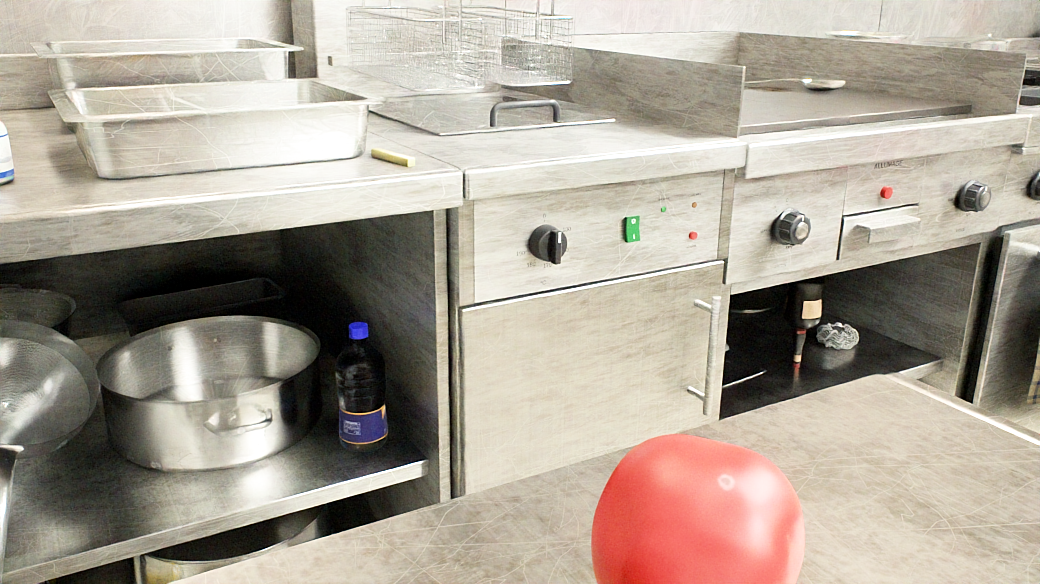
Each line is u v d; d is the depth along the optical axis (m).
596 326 1.117
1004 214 1.493
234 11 1.478
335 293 1.355
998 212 1.483
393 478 1.095
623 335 1.143
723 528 0.230
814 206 1.255
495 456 1.094
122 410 1.066
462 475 1.085
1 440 1.149
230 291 1.517
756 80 1.834
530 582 0.297
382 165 0.960
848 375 1.525
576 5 1.797
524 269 1.038
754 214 1.200
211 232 0.826
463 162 0.980
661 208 1.115
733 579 0.228
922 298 1.617
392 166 0.956
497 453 1.095
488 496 0.346
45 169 0.924
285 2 1.515
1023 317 1.573
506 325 1.047
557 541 0.319
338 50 1.436
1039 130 1.441
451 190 0.939
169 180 0.879
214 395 1.265
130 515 0.991
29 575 0.906
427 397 1.087
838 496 0.349
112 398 1.073
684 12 1.935
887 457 0.378
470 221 0.984
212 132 0.903
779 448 0.384
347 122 0.971
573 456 1.159
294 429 1.129
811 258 1.282
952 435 0.397
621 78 1.343
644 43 1.814
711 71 1.172
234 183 0.869
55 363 1.237
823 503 0.344
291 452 1.127
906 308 1.650
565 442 1.145
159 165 0.890
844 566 0.307
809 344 1.654
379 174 0.916
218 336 1.300
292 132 0.944
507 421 1.088
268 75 1.217
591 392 1.144
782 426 0.403
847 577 0.301
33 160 0.968
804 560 0.310
